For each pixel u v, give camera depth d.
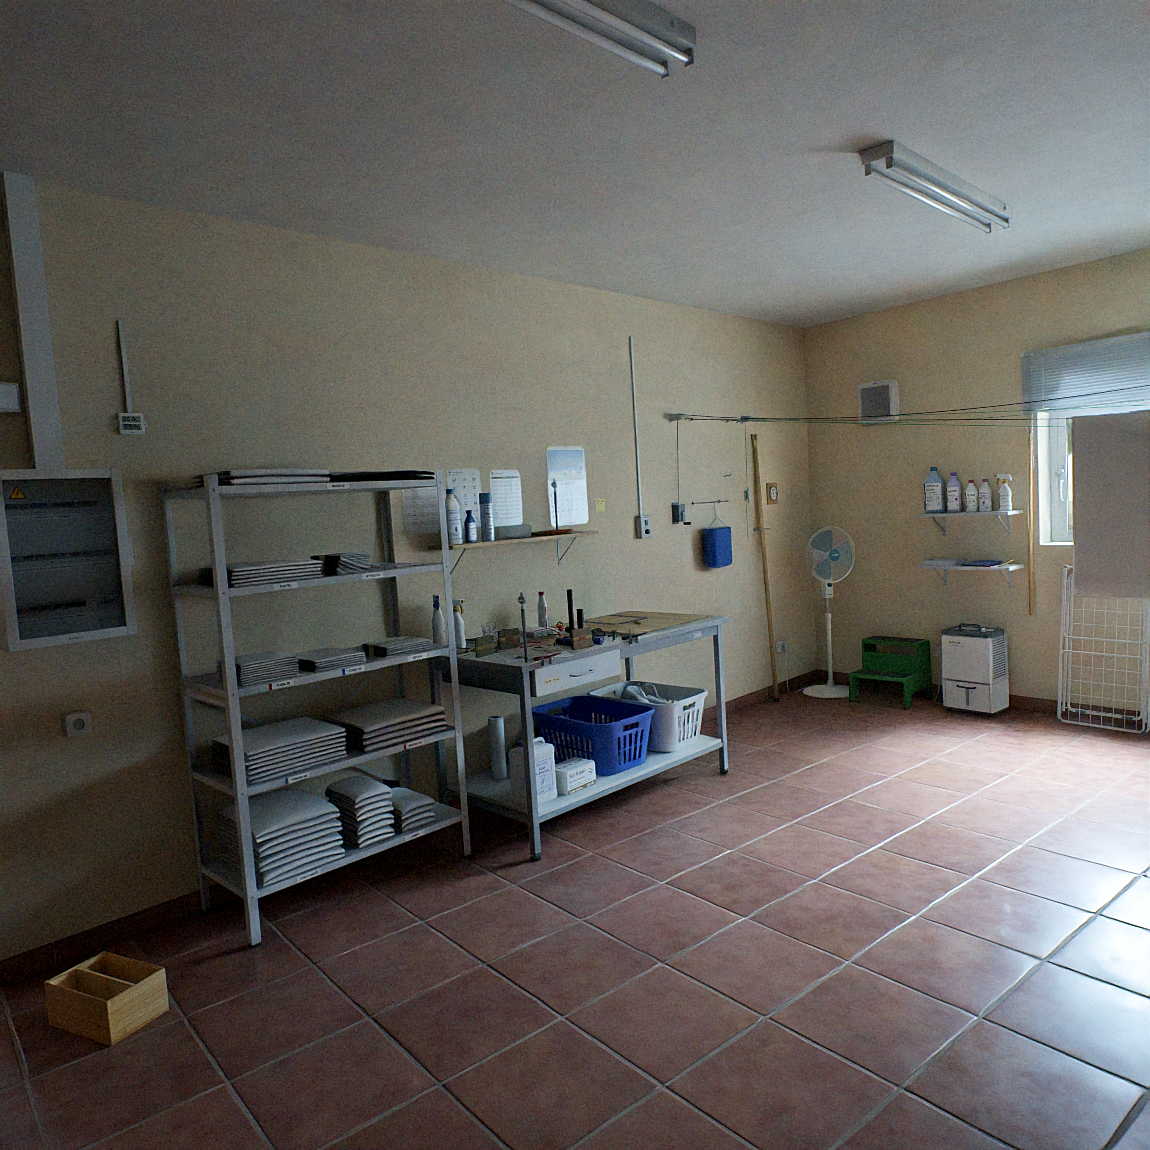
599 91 2.589
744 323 6.063
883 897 3.189
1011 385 5.475
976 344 5.619
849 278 5.130
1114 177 3.641
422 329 4.141
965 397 5.709
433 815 3.702
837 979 2.677
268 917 3.337
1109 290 5.001
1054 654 5.433
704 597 5.767
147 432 3.262
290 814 3.256
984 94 2.772
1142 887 3.141
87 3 2.001
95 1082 2.403
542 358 4.698
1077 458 3.873
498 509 4.488
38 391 2.963
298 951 3.065
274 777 3.179
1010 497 5.447
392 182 3.199
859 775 4.540
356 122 2.693
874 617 6.391
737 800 4.286
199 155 2.861
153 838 3.294
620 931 3.059
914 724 5.436
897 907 3.108
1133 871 3.270
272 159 2.929
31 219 2.943
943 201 3.660
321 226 3.633
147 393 3.261
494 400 4.462
